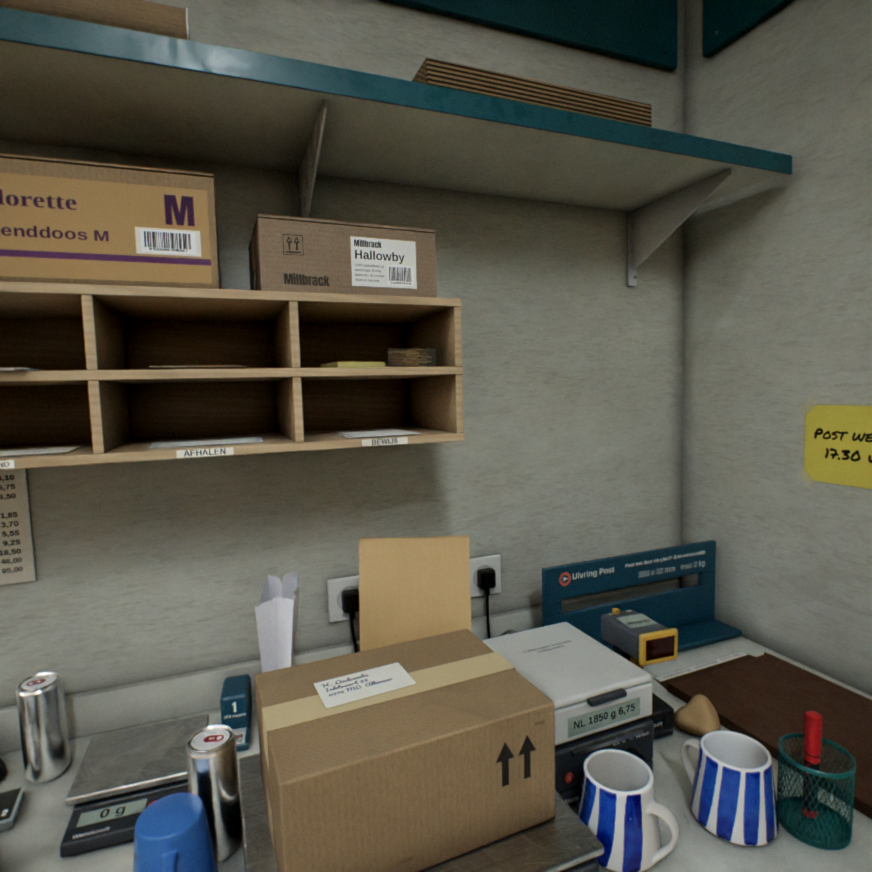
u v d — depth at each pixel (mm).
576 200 1184
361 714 602
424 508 1134
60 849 666
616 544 1325
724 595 1283
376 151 916
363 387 1062
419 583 898
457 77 805
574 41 1166
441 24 1076
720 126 1221
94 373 679
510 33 1131
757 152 1000
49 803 763
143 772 769
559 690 740
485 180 1057
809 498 1082
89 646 927
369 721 589
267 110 773
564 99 873
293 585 889
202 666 996
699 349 1311
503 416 1187
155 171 703
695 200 1099
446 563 901
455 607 894
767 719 887
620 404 1300
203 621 991
